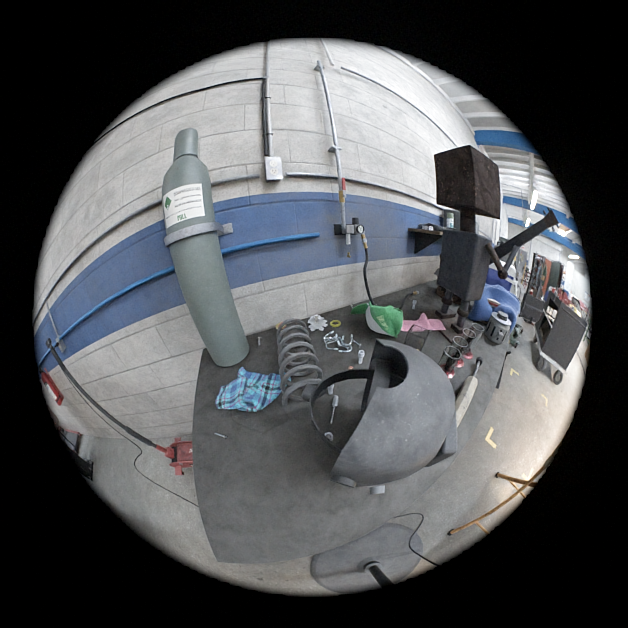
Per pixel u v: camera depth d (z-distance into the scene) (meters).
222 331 0.521
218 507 0.157
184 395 0.782
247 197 0.539
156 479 0.438
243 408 0.417
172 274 0.533
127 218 0.300
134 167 0.198
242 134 0.370
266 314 0.814
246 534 0.108
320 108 0.383
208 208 0.370
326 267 0.841
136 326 0.513
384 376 0.192
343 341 0.692
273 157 0.458
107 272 0.336
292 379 0.534
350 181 0.667
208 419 0.386
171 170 0.229
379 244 0.916
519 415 0.476
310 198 0.645
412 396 0.137
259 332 0.811
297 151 0.505
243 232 0.603
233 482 0.229
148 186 0.301
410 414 0.126
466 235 0.419
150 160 0.232
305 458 0.300
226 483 0.223
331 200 0.685
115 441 0.493
